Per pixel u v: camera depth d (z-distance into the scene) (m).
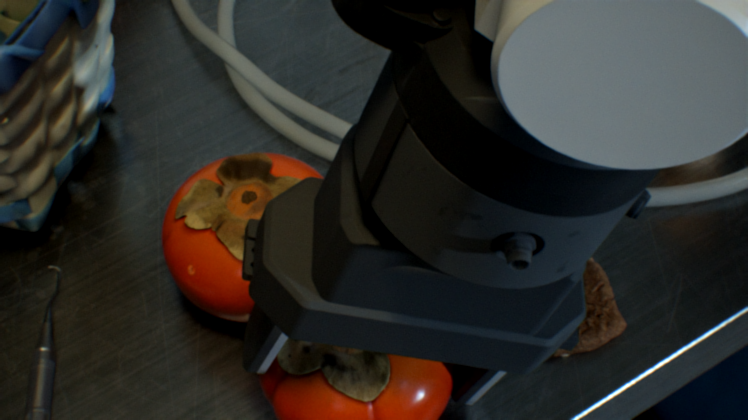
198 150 0.695
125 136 0.703
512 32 0.331
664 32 0.322
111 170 0.690
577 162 0.393
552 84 0.342
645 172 0.408
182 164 0.690
